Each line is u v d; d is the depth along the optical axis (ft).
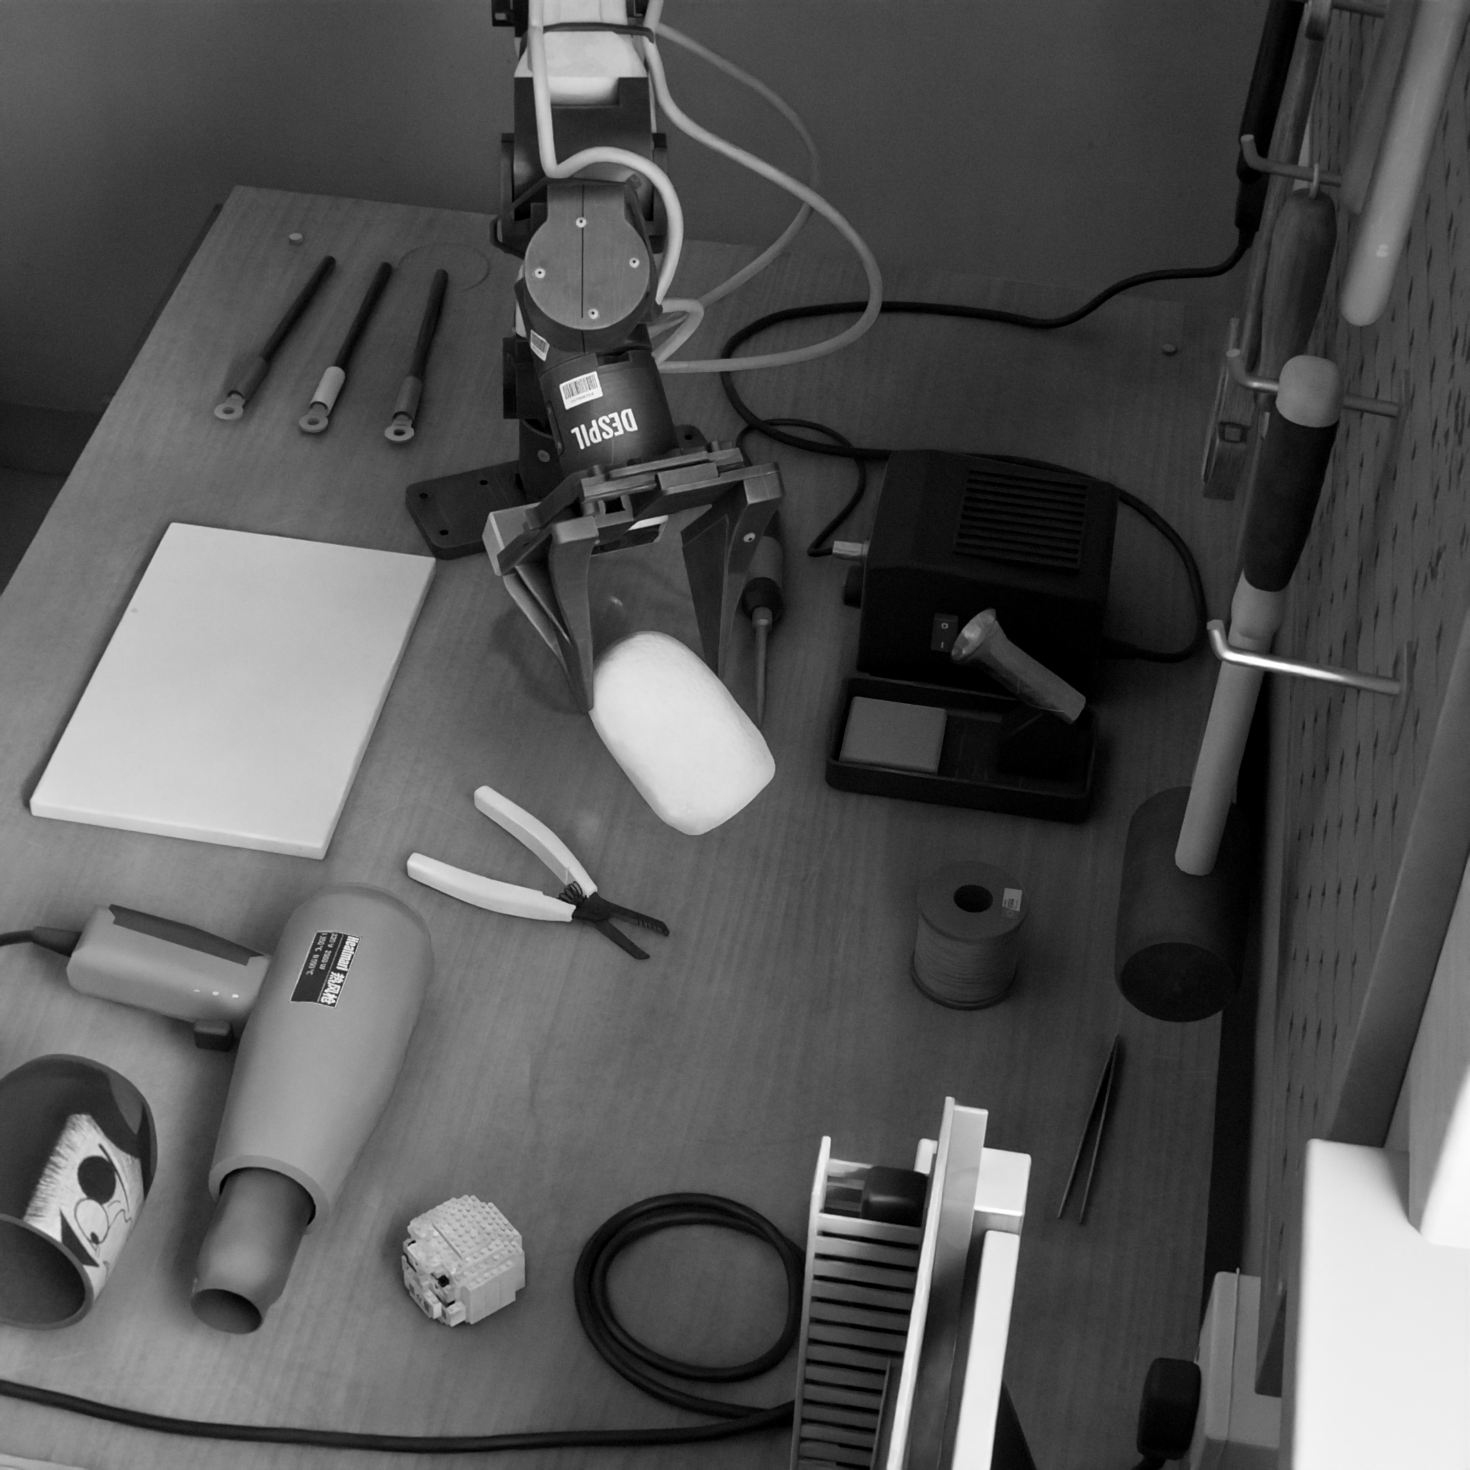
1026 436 6.378
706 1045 5.028
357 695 5.597
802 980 5.150
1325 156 5.601
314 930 4.837
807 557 6.030
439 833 5.384
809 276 6.810
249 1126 4.553
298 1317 4.563
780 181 4.940
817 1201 3.333
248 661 5.657
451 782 5.487
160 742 5.475
